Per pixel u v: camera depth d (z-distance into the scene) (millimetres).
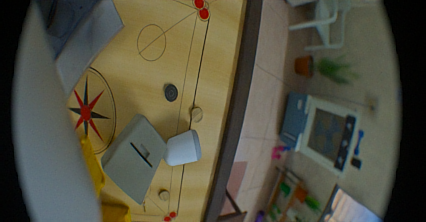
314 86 1365
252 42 301
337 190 896
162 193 299
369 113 585
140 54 229
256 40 305
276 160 1627
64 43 135
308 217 1123
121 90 227
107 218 204
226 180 359
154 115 265
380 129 432
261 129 1349
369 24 473
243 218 910
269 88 1281
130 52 220
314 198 1125
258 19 295
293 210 1256
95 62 192
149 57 238
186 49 264
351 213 618
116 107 228
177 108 282
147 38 228
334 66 902
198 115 296
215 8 267
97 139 219
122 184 152
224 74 310
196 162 328
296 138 1189
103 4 161
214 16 270
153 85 252
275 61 1249
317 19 905
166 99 269
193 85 286
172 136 290
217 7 268
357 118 596
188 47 264
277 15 1151
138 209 289
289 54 1332
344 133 718
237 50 310
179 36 252
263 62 1182
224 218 828
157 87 256
